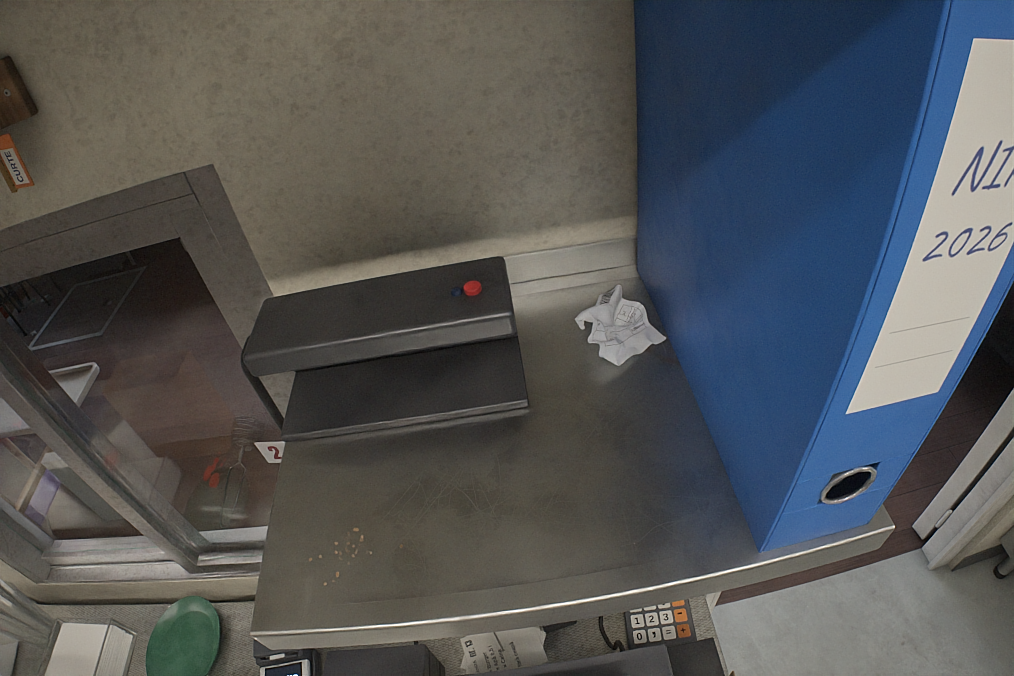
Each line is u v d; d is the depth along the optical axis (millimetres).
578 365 426
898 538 1516
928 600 1353
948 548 1326
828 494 314
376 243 473
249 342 367
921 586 1388
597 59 386
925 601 1353
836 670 1275
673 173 348
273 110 383
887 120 138
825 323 196
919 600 1360
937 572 1406
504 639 757
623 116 418
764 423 269
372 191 440
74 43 321
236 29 339
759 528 290
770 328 247
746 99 224
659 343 432
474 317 356
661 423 375
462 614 293
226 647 792
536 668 575
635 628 748
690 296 361
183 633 808
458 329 359
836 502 262
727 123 250
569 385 412
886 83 134
